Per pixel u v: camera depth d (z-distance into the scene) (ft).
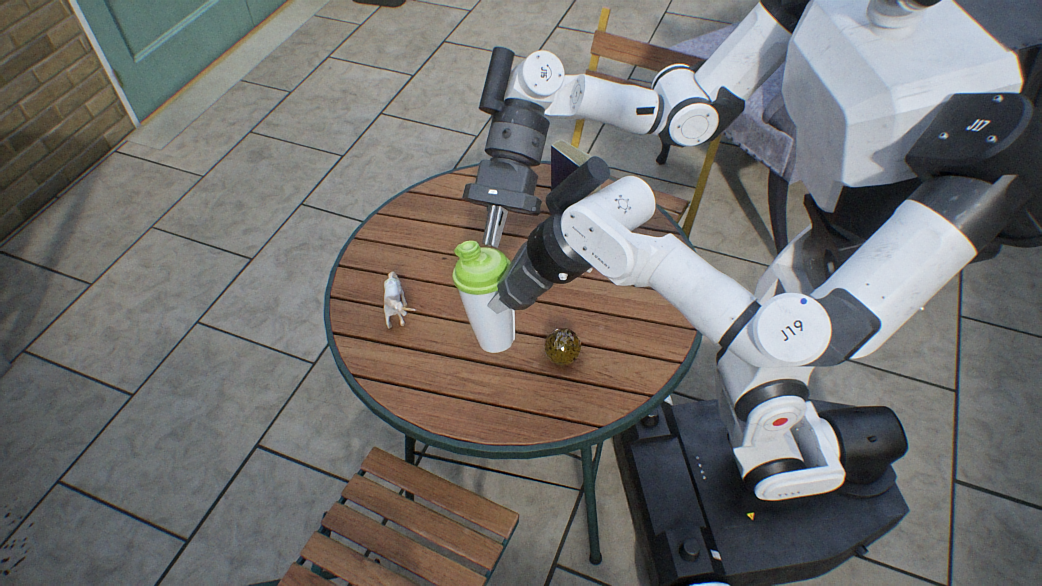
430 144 9.722
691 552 5.249
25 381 7.417
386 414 4.259
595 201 2.857
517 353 4.506
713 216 8.660
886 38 2.832
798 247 4.161
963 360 7.222
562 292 4.816
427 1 12.221
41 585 6.058
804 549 5.498
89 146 9.545
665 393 4.298
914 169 2.618
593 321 4.650
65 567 6.152
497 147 3.553
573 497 6.421
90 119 9.436
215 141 9.912
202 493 6.553
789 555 5.472
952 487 6.369
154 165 9.618
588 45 11.178
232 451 6.821
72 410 7.171
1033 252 8.125
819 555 5.465
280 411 7.096
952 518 6.189
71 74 9.016
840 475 5.372
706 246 8.344
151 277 8.303
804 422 5.652
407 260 5.050
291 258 8.427
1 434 7.018
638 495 5.786
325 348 7.576
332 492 6.521
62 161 9.232
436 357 4.505
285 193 9.169
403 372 4.440
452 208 5.378
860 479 5.655
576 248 2.915
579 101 3.715
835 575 5.910
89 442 6.934
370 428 6.931
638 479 5.845
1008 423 6.751
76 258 8.540
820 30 3.036
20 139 8.640
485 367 4.445
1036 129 2.326
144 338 7.730
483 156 9.520
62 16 8.707
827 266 3.788
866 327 2.456
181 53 10.537
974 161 2.362
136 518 6.424
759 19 3.527
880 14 2.783
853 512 5.673
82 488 6.622
